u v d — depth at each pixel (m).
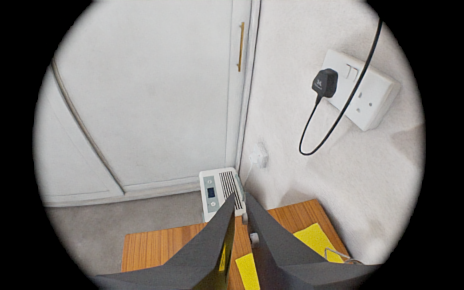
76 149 0.851
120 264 0.936
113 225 1.114
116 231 1.086
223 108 0.925
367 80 0.234
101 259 0.938
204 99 0.864
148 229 1.119
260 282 0.069
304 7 0.379
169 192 1.275
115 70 0.672
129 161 1.035
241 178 1.257
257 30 0.666
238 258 0.306
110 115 0.803
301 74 0.443
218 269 0.053
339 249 0.317
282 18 0.481
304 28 0.397
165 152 1.050
